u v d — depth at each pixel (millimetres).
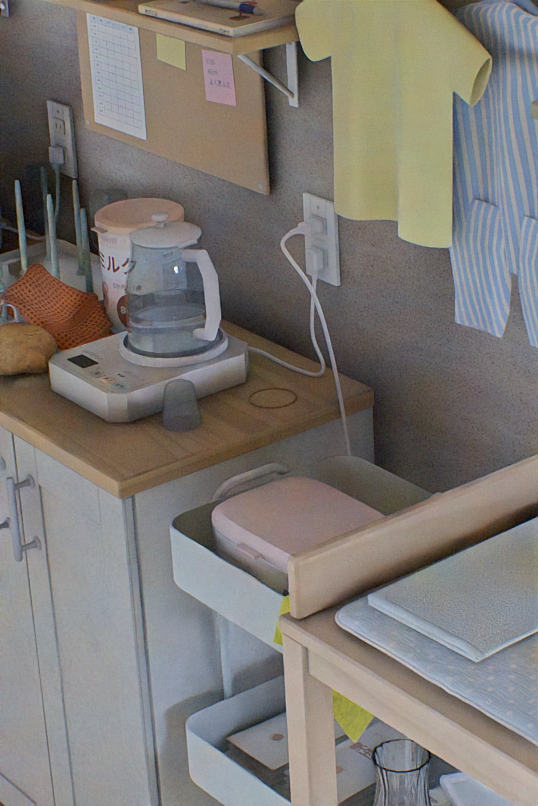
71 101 3434
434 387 2852
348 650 2208
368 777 2728
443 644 2168
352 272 2932
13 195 3691
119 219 3106
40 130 3546
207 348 2945
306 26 2697
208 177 3163
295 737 2333
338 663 2209
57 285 3188
